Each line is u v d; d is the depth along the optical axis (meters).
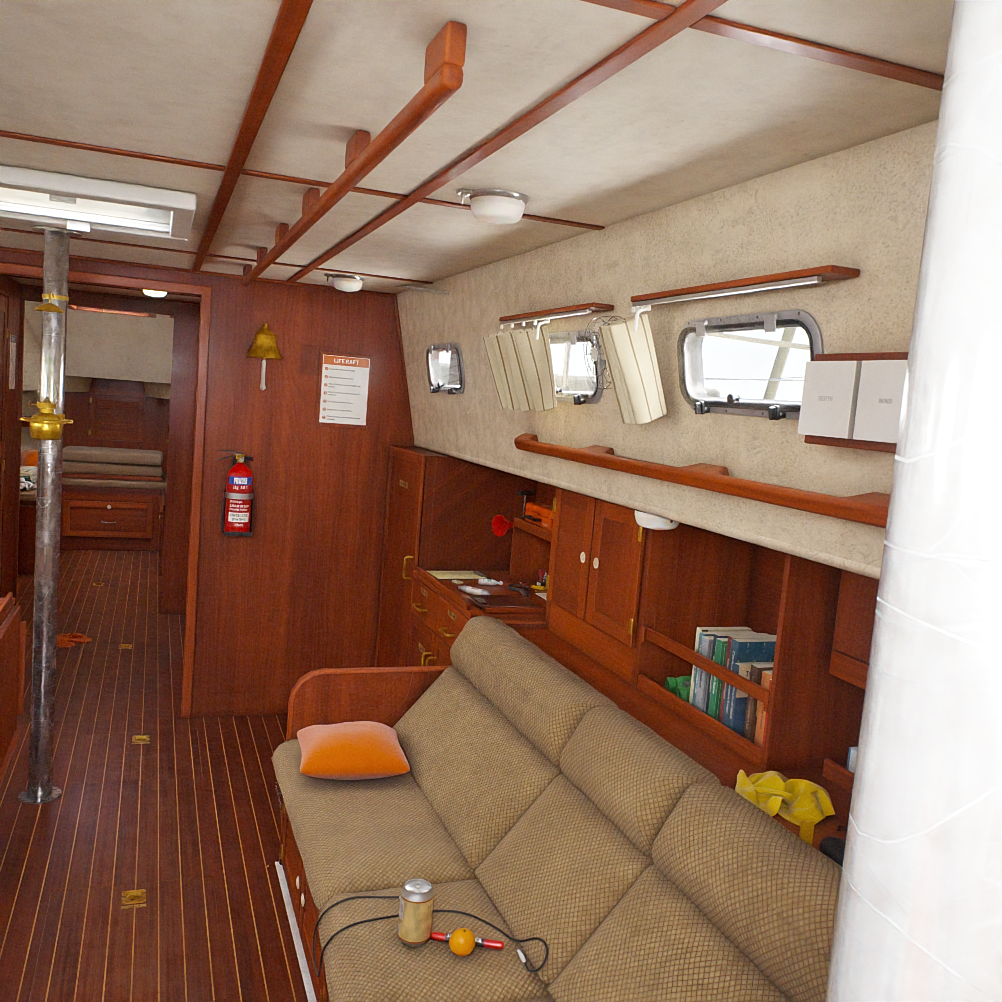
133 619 5.686
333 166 1.858
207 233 2.825
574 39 1.113
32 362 7.397
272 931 2.583
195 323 5.716
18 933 2.479
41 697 3.202
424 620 3.619
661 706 2.417
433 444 4.011
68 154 1.947
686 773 1.849
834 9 0.976
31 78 1.444
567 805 2.095
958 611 0.104
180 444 5.778
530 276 2.723
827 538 1.649
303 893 2.450
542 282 2.648
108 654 4.952
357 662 4.372
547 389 2.539
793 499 1.631
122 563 7.292
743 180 1.703
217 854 2.974
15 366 5.300
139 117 1.616
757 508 1.835
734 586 2.634
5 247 3.649
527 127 1.461
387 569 4.237
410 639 3.799
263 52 1.245
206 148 1.797
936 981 0.106
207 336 3.947
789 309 1.649
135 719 4.064
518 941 1.885
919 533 0.109
